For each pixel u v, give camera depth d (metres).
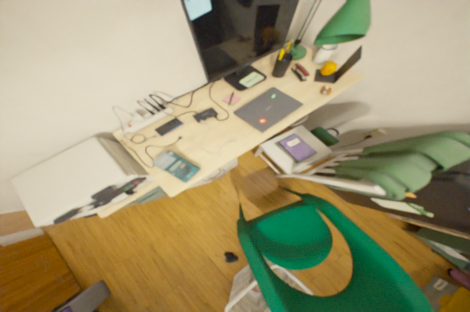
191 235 1.108
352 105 0.801
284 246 0.643
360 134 0.920
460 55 0.432
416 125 0.659
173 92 0.599
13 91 0.327
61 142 0.510
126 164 0.509
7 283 0.828
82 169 0.466
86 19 0.294
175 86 0.577
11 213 1.214
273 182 1.213
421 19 0.429
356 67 0.643
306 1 0.571
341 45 0.617
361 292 0.445
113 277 1.039
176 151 0.552
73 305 0.840
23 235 1.056
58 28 0.284
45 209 0.429
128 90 0.480
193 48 0.478
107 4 0.292
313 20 0.616
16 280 0.857
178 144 0.561
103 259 1.078
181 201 1.192
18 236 1.033
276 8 0.407
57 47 0.305
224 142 0.556
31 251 1.001
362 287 0.452
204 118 0.572
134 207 1.191
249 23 0.404
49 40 0.291
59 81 0.357
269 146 0.851
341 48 0.626
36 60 0.305
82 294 0.906
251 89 0.633
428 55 0.474
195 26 0.336
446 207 0.491
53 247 1.100
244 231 0.580
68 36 0.300
